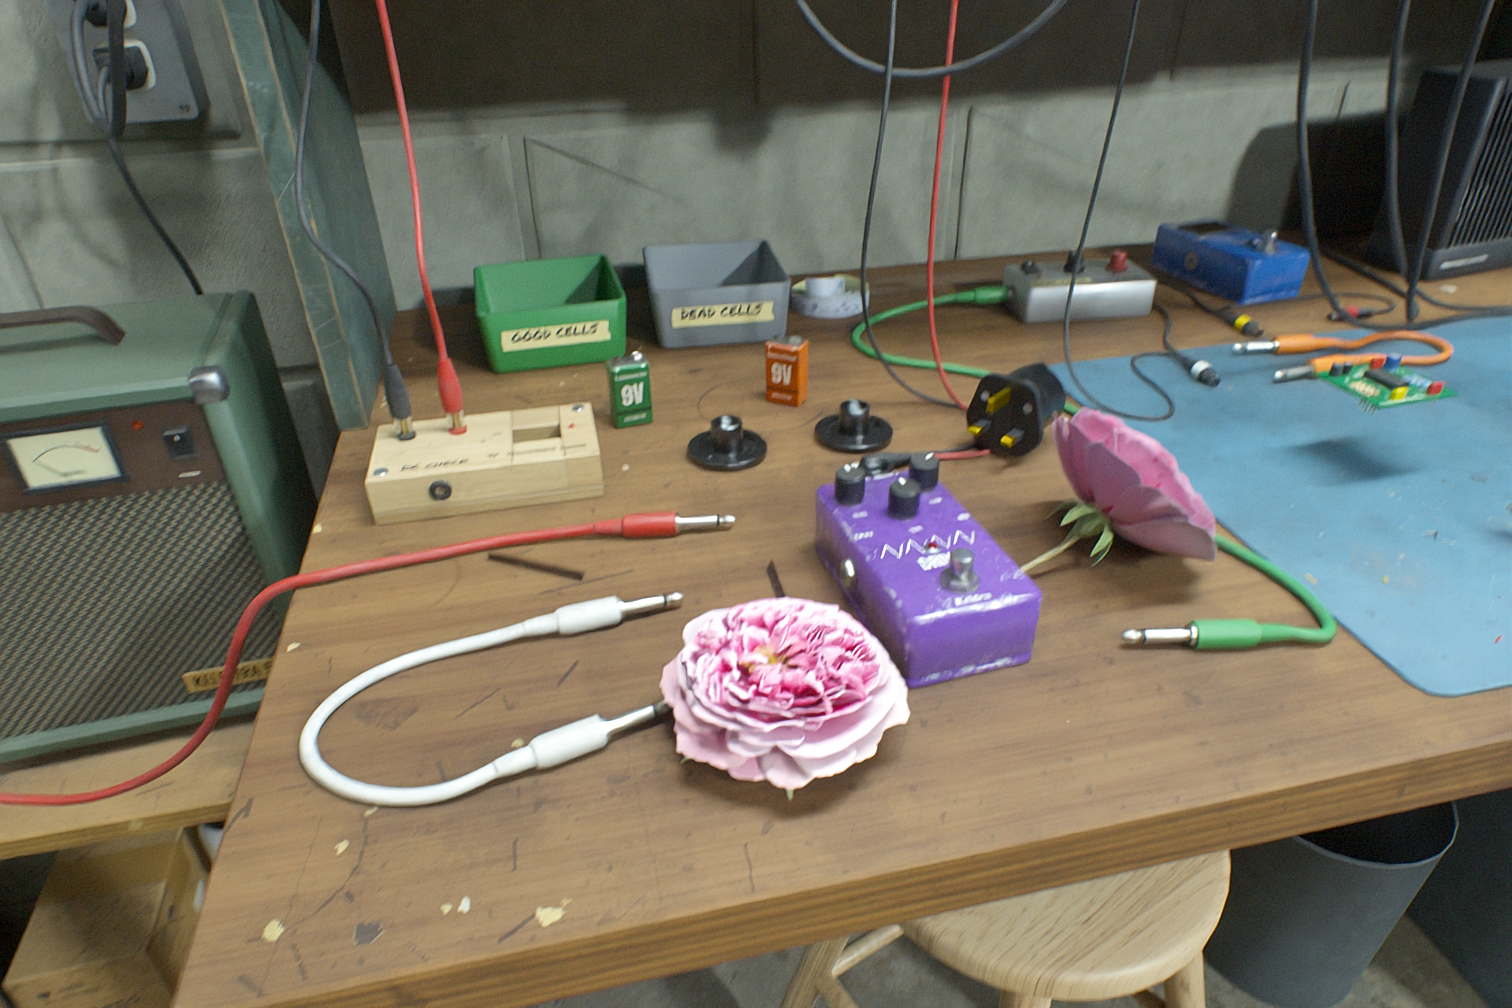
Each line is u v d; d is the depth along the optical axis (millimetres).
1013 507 560
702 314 751
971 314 822
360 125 788
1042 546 526
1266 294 833
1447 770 404
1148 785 383
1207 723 411
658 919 337
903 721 385
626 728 407
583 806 378
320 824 373
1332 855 936
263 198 795
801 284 852
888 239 939
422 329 812
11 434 600
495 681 440
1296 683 431
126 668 709
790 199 897
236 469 648
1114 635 461
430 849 362
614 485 588
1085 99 913
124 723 723
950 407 672
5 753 704
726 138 855
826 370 728
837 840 363
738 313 755
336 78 715
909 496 469
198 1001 313
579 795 383
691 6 794
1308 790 388
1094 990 649
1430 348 741
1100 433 477
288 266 827
